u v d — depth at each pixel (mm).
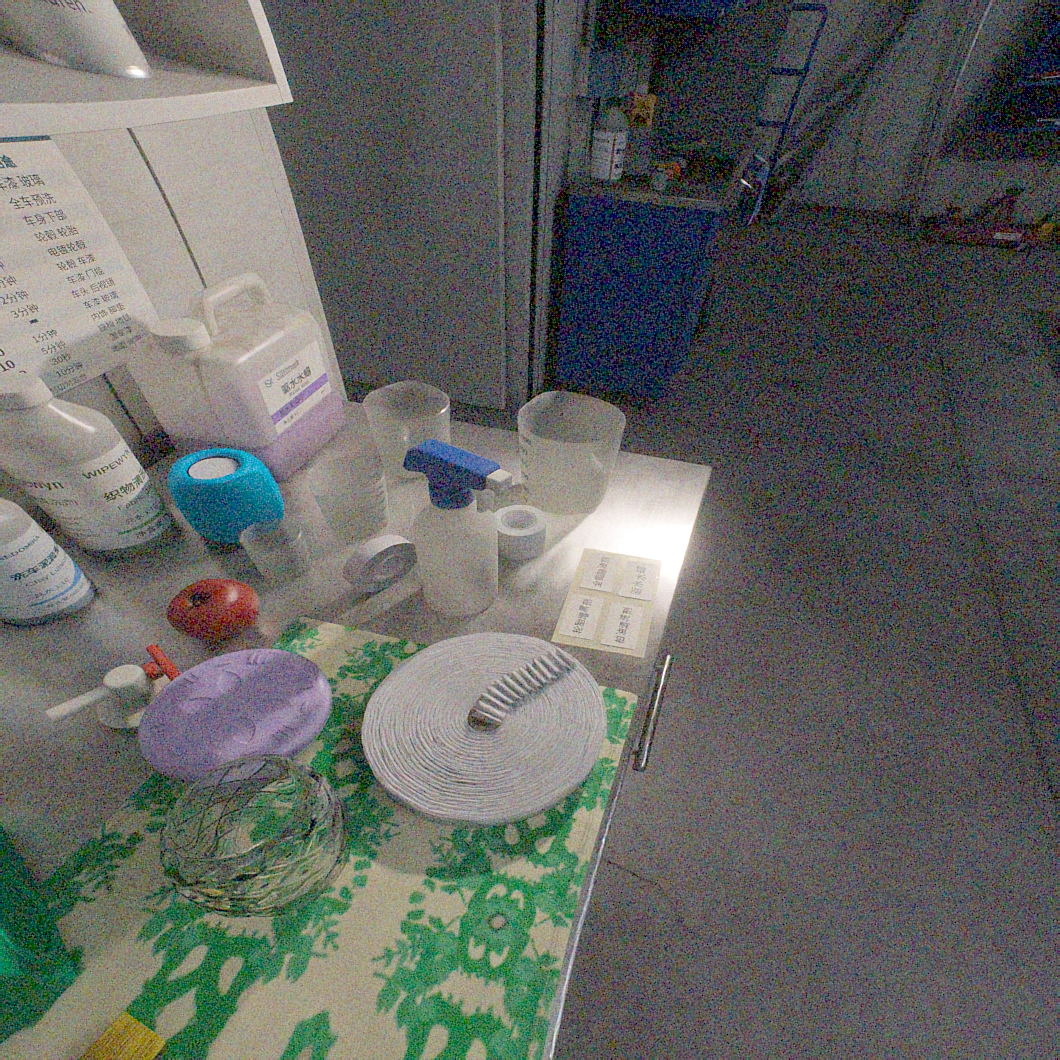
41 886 463
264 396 707
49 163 632
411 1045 409
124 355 743
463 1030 413
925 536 1975
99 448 590
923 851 1262
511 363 2264
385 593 665
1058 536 2010
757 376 2727
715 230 2050
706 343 2951
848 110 4208
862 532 1972
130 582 660
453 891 459
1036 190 4367
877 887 1210
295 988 424
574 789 511
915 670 1583
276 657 525
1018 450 2380
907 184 4481
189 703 492
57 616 615
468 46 1552
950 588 1808
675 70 2497
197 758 459
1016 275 3841
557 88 1728
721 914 1158
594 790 518
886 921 1175
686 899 1170
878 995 1109
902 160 4389
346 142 1796
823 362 2858
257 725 479
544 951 438
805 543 1918
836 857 1240
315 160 1860
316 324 770
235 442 730
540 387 2478
